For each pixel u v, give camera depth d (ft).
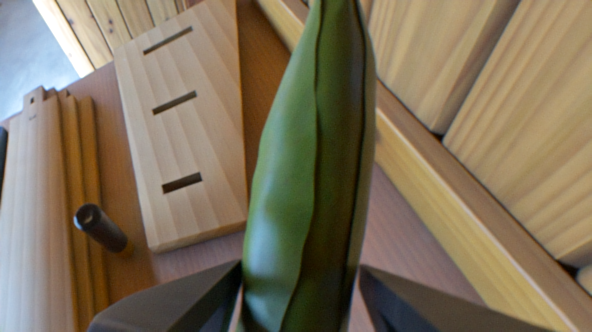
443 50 0.741
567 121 0.549
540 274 0.653
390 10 0.858
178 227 1.204
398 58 0.892
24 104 2.093
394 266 0.925
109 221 1.092
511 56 0.601
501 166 0.700
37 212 1.545
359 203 0.324
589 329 0.593
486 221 0.730
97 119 1.895
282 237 0.346
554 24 0.519
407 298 0.257
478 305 0.232
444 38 0.728
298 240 0.336
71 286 1.255
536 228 0.672
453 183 0.791
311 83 0.346
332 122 0.330
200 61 1.565
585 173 0.550
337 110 0.329
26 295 1.337
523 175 0.659
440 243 0.893
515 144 0.652
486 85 0.668
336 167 0.326
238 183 1.171
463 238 0.799
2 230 1.683
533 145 0.618
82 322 1.210
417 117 0.901
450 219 0.821
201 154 1.308
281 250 0.346
